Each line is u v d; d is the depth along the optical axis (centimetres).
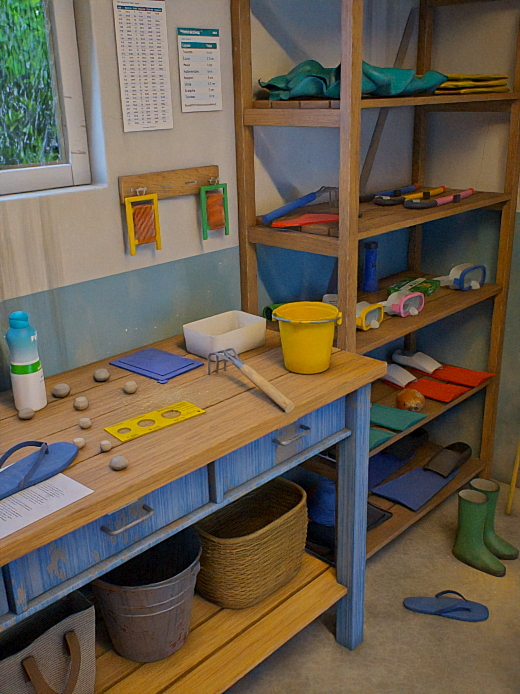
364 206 236.9
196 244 209.8
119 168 185.1
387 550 258.9
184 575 174.4
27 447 146.6
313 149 237.6
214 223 206.6
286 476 266.7
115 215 187.4
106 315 192.2
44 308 178.3
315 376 178.7
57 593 130.7
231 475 161.1
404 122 271.4
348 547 202.3
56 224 175.6
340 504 200.0
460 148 274.8
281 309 184.1
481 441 302.7
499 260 266.1
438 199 233.0
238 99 206.3
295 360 178.8
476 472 287.6
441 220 288.4
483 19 256.0
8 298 170.8
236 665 180.3
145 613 173.1
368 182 263.4
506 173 255.6
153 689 173.8
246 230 218.3
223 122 207.0
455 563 251.0
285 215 224.2
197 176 201.9
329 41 231.7
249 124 206.4
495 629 220.4
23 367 159.1
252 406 162.9
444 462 283.5
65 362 186.2
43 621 168.2
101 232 185.4
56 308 180.7
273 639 188.5
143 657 180.8
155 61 185.2
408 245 292.2
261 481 166.4
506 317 279.9
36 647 155.0
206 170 203.8
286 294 243.8
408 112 271.9
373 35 247.0
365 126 254.9
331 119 186.2
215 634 190.7
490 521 251.2
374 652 212.7
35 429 154.5
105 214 185.1
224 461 158.4
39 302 176.9
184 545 192.7
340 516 201.2
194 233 208.3
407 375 272.8
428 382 272.9
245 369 169.3
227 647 186.2
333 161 246.4
